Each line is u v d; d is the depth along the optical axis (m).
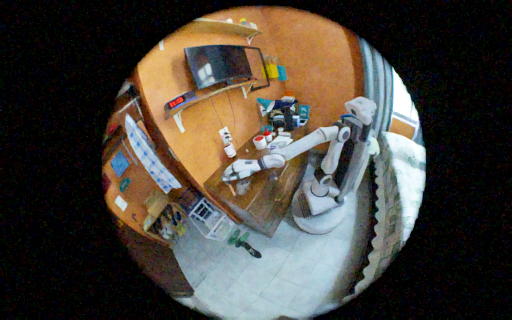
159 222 0.998
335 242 0.850
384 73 0.401
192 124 0.600
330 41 0.577
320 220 0.894
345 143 0.613
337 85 1.025
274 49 1.012
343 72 0.837
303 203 1.084
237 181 0.674
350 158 0.591
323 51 0.757
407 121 0.524
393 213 0.402
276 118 1.087
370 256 0.391
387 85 0.458
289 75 1.283
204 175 0.764
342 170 0.722
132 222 0.665
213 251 1.059
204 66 0.426
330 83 1.063
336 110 1.288
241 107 0.910
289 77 1.308
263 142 0.846
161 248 0.823
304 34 0.657
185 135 0.580
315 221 0.903
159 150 1.084
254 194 0.573
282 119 1.059
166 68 0.298
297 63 1.081
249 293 0.607
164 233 1.009
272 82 1.185
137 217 0.769
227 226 1.183
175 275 0.584
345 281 0.446
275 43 0.940
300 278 0.669
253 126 1.106
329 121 1.473
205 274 0.793
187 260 0.931
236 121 0.909
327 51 0.727
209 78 0.491
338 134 0.500
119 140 0.500
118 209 0.476
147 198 0.872
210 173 0.807
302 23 0.502
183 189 1.506
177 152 0.558
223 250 1.065
